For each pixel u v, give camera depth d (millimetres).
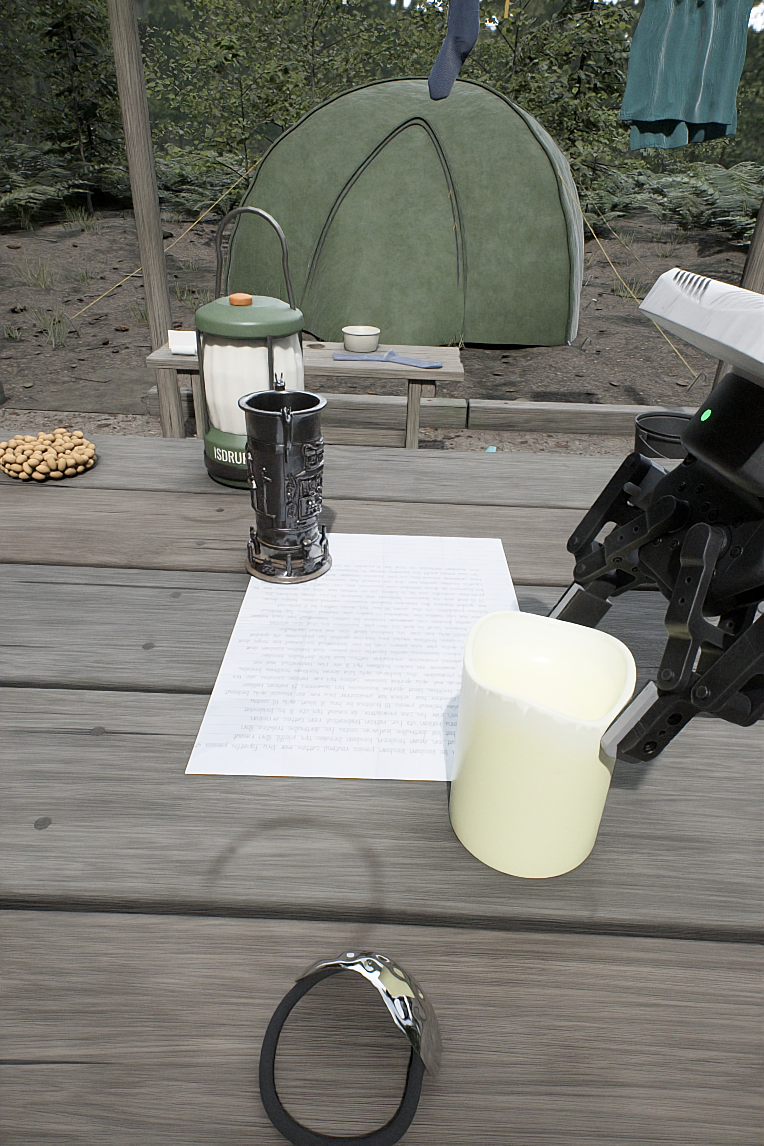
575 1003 308
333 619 547
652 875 364
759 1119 275
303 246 4545
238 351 684
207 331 679
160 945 324
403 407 3202
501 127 4446
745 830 390
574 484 789
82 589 573
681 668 295
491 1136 267
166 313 2652
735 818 397
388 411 3212
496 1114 273
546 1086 281
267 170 4631
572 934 336
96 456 811
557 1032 298
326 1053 288
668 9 2207
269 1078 274
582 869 365
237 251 4712
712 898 354
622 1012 306
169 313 2663
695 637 296
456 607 567
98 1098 273
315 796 399
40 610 546
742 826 392
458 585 596
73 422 3125
